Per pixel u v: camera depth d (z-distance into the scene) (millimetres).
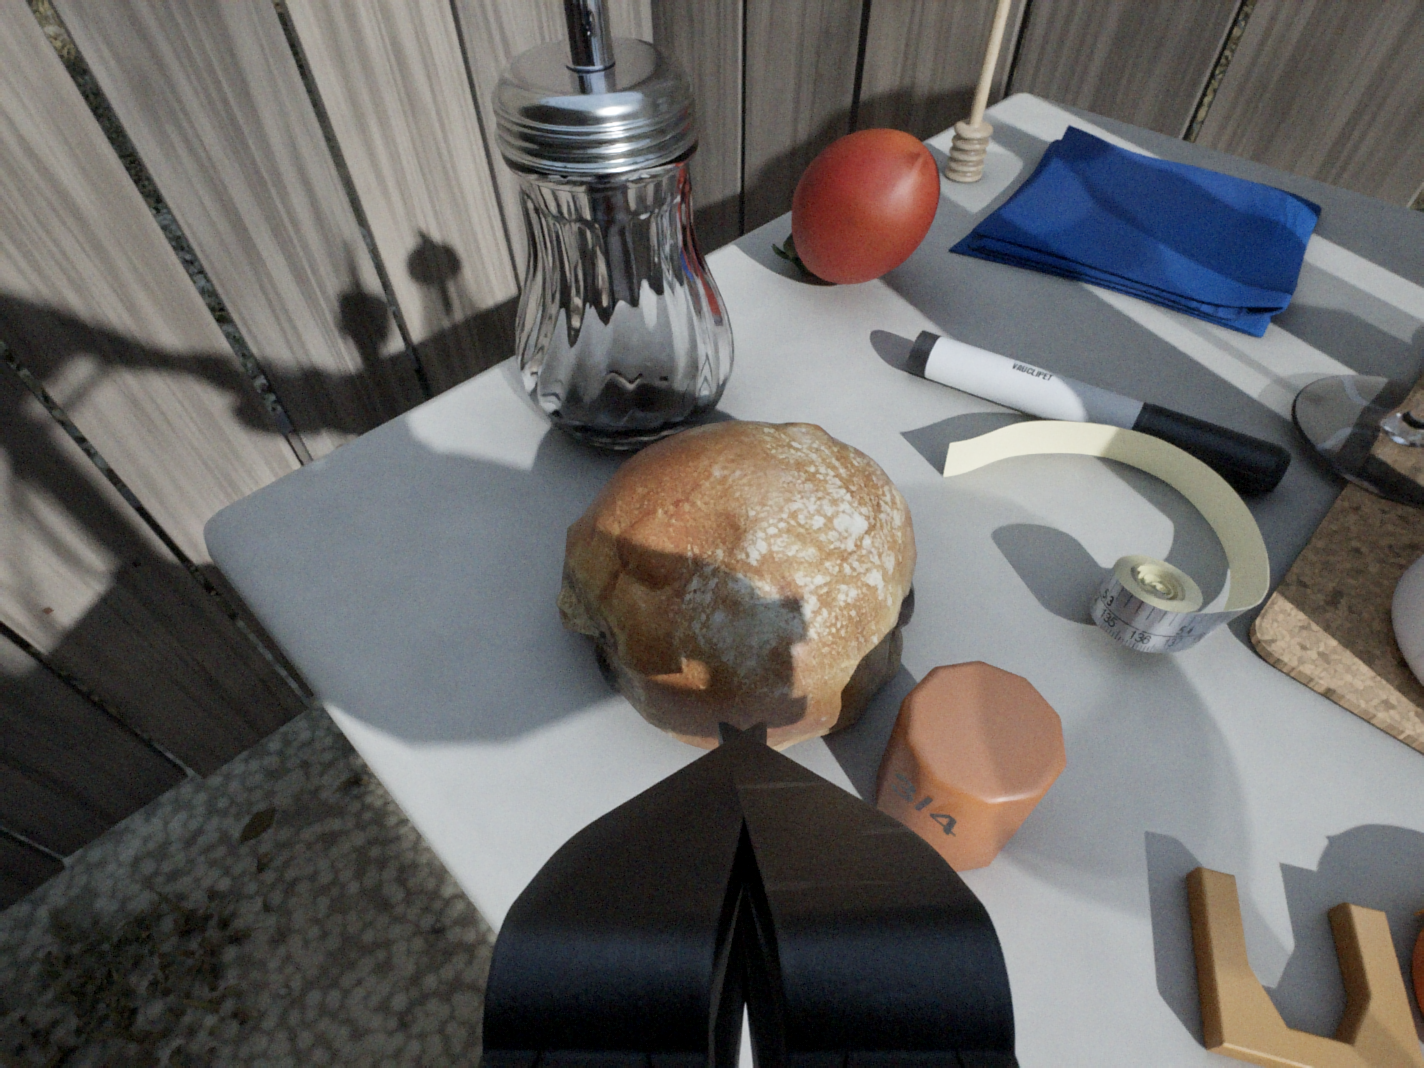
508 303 889
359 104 667
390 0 641
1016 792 156
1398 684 217
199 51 571
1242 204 389
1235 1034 161
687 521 189
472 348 888
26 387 606
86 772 830
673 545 189
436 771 207
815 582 179
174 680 844
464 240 807
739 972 102
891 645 216
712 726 189
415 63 681
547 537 260
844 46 690
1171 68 527
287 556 256
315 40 619
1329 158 494
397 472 281
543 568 252
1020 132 463
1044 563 252
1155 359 320
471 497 272
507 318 900
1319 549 248
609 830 88
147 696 831
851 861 79
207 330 679
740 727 188
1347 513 258
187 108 584
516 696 222
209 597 819
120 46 539
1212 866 190
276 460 792
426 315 823
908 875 76
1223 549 255
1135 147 449
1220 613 212
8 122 521
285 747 1016
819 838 86
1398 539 251
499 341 910
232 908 889
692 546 188
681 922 68
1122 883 188
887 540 196
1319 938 180
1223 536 256
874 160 292
